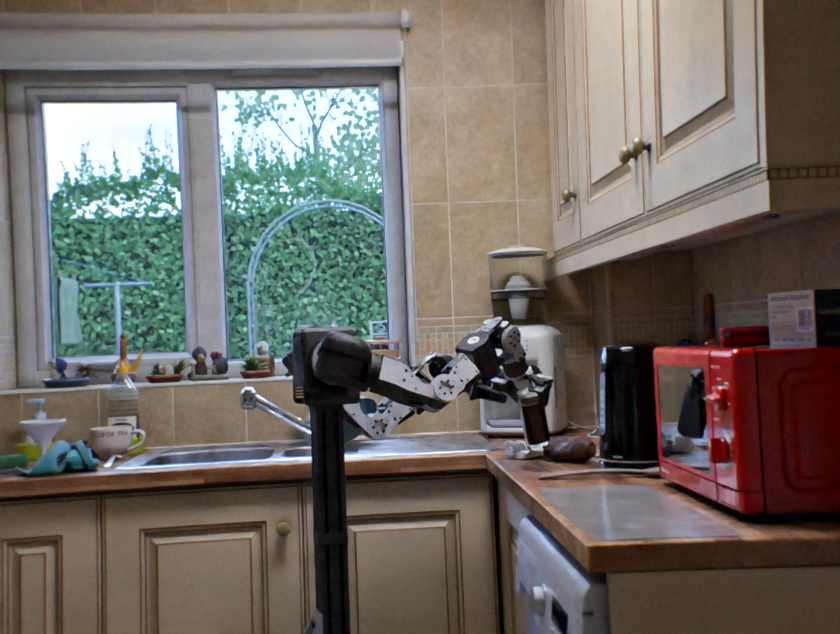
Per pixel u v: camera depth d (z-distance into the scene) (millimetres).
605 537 1555
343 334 2102
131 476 2632
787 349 1657
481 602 2709
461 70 3302
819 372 1661
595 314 3269
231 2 3262
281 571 2679
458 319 3284
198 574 2668
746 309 2703
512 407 3137
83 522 2652
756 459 1646
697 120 1820
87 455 2710
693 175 1830
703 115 1787
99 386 3214
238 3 3264
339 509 2260
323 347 2111
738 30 1614
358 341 2100
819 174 1523
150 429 3218
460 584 2710
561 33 2900
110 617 2652
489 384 2486
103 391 3212
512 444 2572
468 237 3292
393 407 2431
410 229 3279
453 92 3299
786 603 1532
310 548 2685
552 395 3022
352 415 2410
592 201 2586
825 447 1657
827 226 2246
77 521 2652
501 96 3309
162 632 2659
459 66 3302
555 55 2989
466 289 3288
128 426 3058
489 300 3292
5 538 2641
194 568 2667
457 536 2713
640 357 2226
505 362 2311
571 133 2802
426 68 3295
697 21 1797
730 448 1674
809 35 1527
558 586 1715
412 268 3279
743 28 1594
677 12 1901
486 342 2224
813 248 2314
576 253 2806
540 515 1893
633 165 2206
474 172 3298
